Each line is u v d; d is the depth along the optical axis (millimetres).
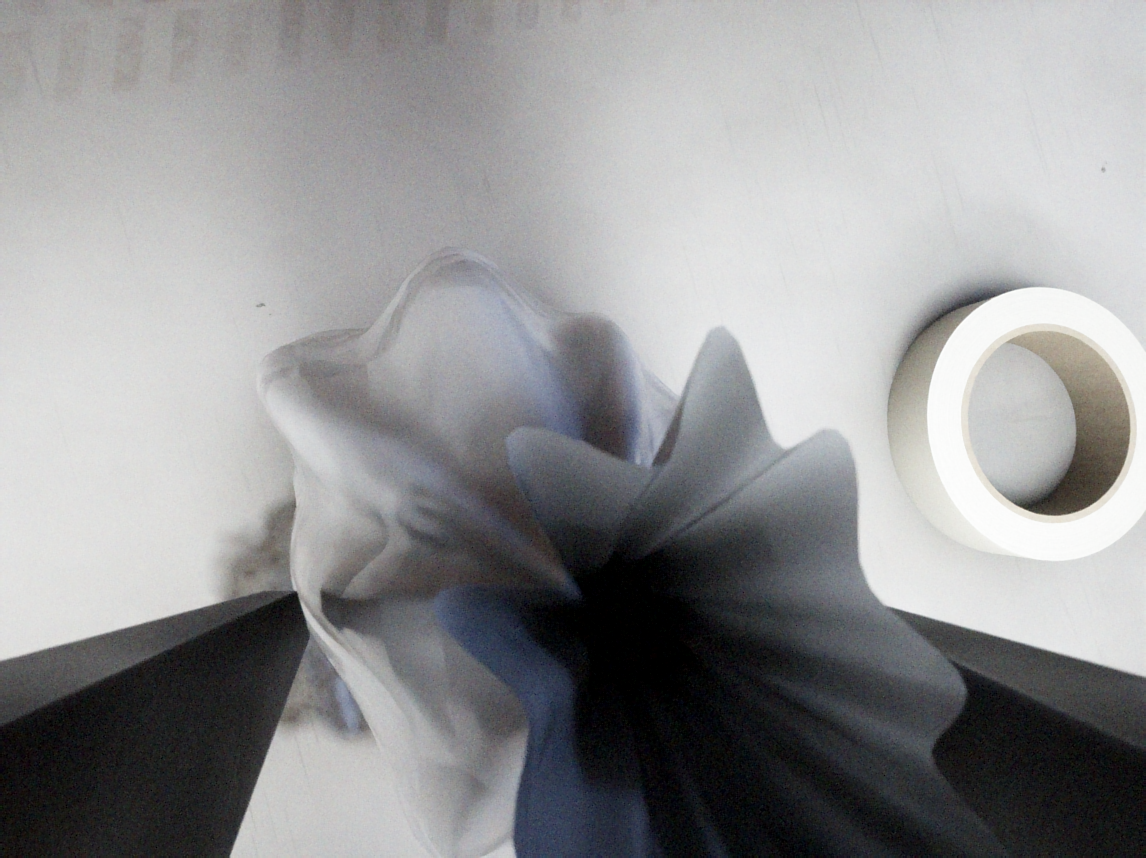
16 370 249
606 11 298
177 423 257
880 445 310
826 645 63
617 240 293
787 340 305
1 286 249
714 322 299
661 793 64
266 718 103
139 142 260
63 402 251
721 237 302
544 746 51
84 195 256
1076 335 302
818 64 315
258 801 255
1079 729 56
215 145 265
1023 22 337
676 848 59
